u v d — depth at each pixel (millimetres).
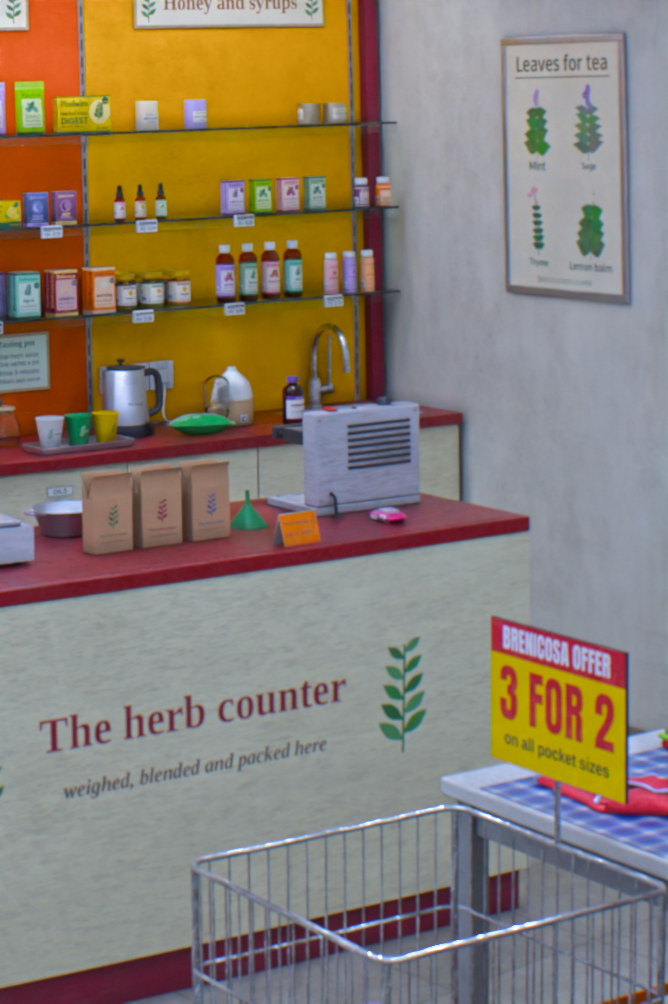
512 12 7072
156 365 7317
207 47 7402
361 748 5233
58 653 4880
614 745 3382
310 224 7584
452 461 7324
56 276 6962
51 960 4879
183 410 7373
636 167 6611
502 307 7160
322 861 5190
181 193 7363
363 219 7674
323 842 5190
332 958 5202
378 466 5605
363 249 7679
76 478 6716
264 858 5119
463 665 5361
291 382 7163
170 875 5009
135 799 4968
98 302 7024
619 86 6642
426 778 5318
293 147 7551
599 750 3411
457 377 7366
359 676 5228
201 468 5282
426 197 7480
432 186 7451
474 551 5371
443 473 7309
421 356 7529
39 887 4865
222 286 7233
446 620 5337
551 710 3507
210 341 7416
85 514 5182
